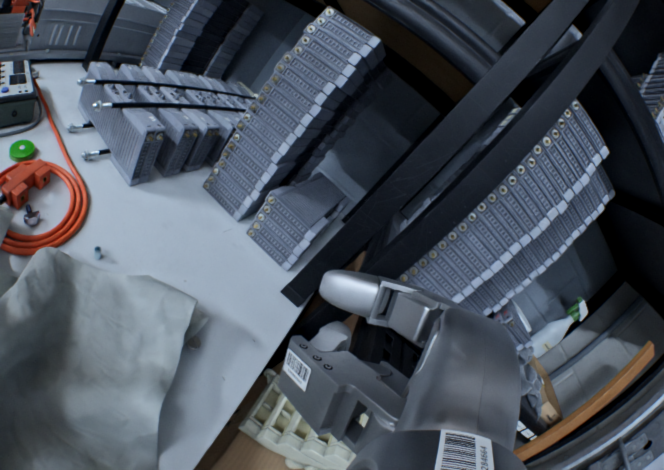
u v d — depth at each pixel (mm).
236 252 431
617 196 394
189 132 396
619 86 180
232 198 471
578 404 486
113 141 336
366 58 338
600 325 604
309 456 263
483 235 347
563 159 273
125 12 447
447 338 85
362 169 813
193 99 506
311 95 374
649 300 385
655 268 341
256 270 434
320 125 439
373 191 754
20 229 175
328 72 355
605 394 309
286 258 473
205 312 316
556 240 380
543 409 418
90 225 264
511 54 229
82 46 403
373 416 74
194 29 519
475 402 57
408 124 730
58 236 213
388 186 332
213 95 579
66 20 294
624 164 314
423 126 718
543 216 309
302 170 620
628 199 352
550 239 382
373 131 767
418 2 246
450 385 64
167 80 510
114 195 322
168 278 310
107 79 320
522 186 308
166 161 409
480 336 83
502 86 248
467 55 253
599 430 344
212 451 285
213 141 479
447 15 242
